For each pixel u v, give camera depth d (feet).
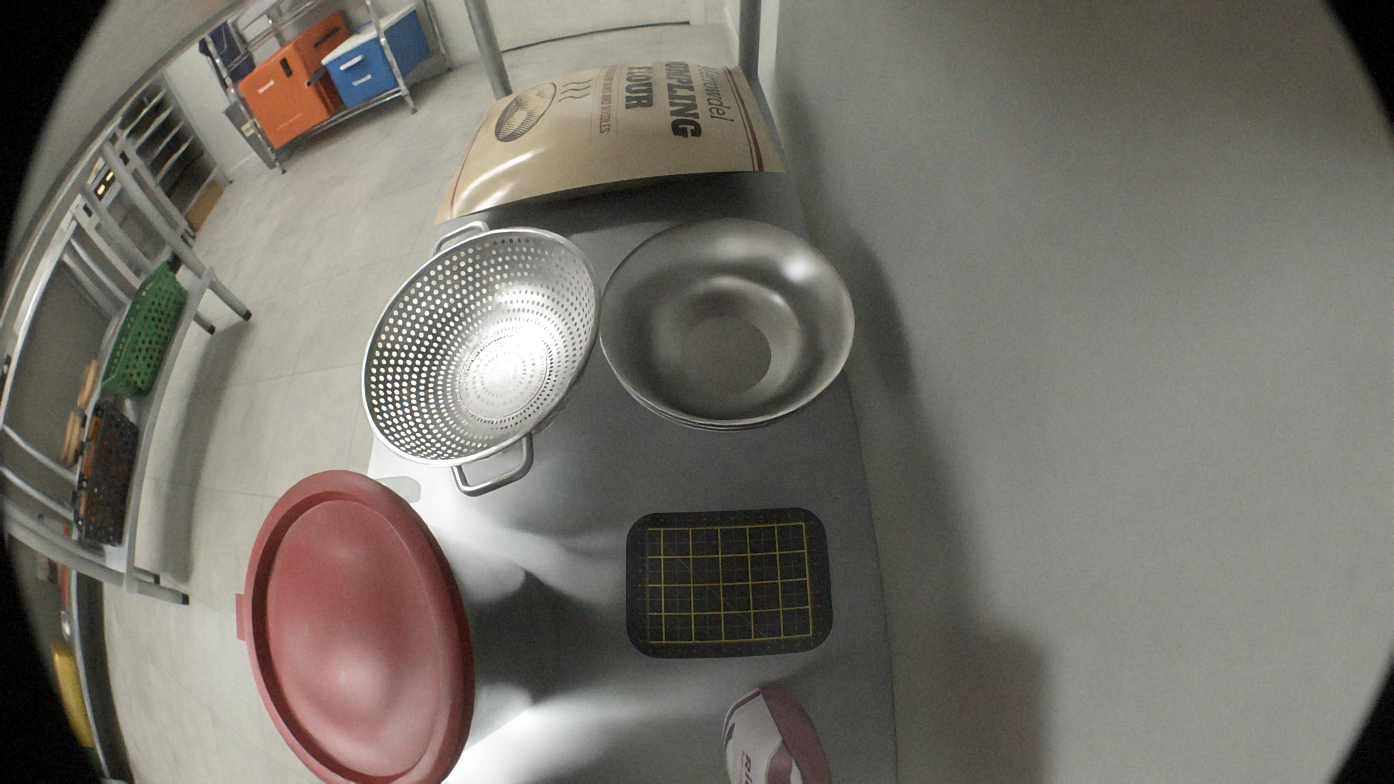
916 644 1.184
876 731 0.995
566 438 1.399
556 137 1.574
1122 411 0.476
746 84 2.028
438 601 0.567
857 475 1.344
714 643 1.125
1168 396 0.383
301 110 3.326
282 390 2.368
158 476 1.931
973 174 0.789
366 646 0.543
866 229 1.473
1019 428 0.750
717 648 1.119
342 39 3.300
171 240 1.504
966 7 0.603
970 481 0.940
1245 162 0.181
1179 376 0.361
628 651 1.118
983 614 0.841
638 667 1.098
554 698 1.044
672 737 1.005
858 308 1.657
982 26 0.584
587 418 1.430
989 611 0.818
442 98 4.232
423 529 0.627
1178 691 0.269
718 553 1.239
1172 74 0.236
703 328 1.515
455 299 1.476
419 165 3.480
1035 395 0.695
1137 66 0.288
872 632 1.133
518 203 1.681
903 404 1.318
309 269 2.933
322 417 2.273
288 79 2.809
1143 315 0.418
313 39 2.743
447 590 0.577
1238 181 0.202
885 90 1.100
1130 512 0.450
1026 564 0.706
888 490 1.464
